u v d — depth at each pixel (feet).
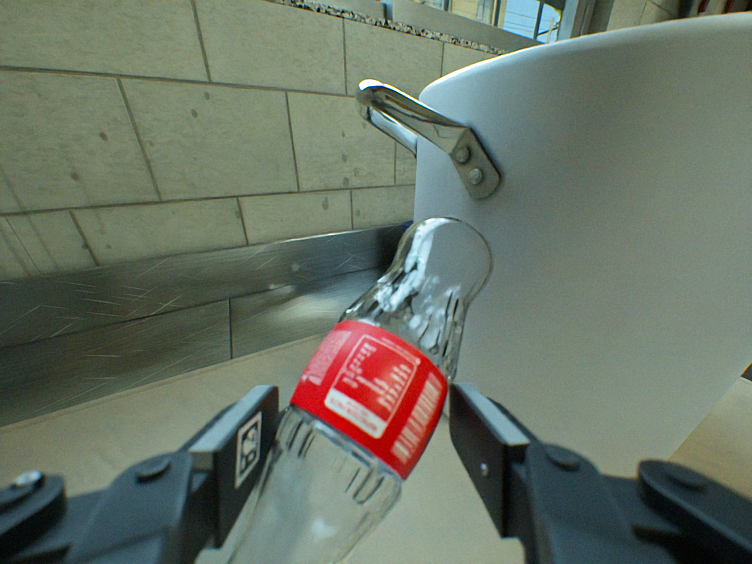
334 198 1.606
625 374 0.491
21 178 0.980
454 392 0.290
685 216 0.364
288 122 1.335
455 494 0.628
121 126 1.056
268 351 1.093
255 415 0.236
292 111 1.322
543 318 0.509
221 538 0.179
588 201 0.405
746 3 3.096
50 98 0.939
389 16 1.537
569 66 0.359
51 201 1.043
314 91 1.334
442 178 0.598
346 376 0.247
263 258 1.499
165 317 1.325
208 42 1.080
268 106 1.267
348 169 1.576
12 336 1.110
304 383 0.267
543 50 0.373
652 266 0.402
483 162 0.481
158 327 1.248
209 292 1.431
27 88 0.905
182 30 1.032
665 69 0.312
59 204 1.057
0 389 0.909
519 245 0.490
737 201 0.342
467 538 0.554
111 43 0.958
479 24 1.775
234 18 1.088
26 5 0.837
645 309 0.431
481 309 0.592
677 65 0.307
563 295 0.475
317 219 1.607
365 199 1.707
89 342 1.147
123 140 1.075
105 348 1.111
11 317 1.085
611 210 0.395
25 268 1.081
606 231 0.408
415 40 1.466
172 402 0.866
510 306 0.541
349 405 0.232
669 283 0.405
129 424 0.793
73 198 1.070
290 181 1.448
